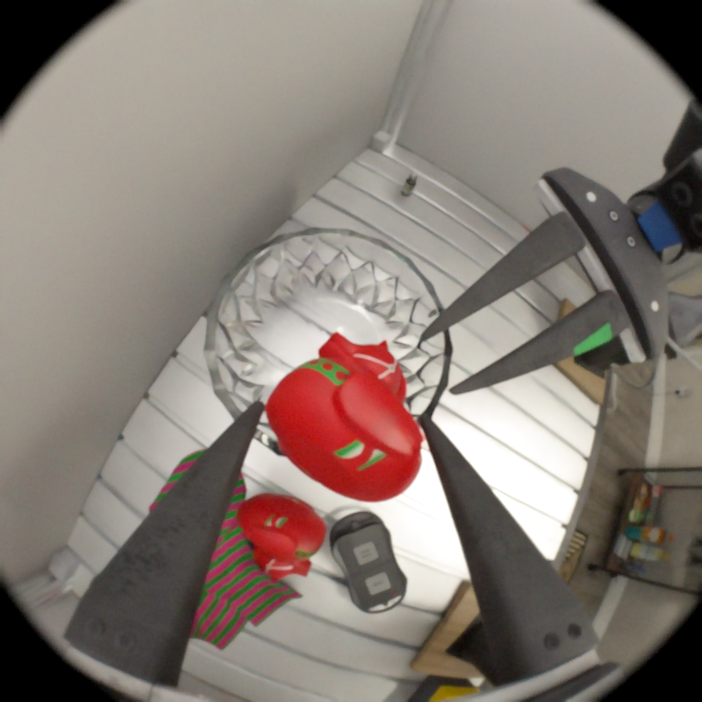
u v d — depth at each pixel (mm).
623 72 159
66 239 102
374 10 165
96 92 66
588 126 253
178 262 214
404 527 284
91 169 93
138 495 233
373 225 386
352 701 204
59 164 74
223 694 171
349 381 109
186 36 80
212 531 65
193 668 179
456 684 204
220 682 180
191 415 271
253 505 220
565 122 271
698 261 251
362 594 235
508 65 246
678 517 917
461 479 94
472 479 95
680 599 586
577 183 119
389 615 249
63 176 80
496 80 275
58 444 154
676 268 292
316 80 200
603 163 282
